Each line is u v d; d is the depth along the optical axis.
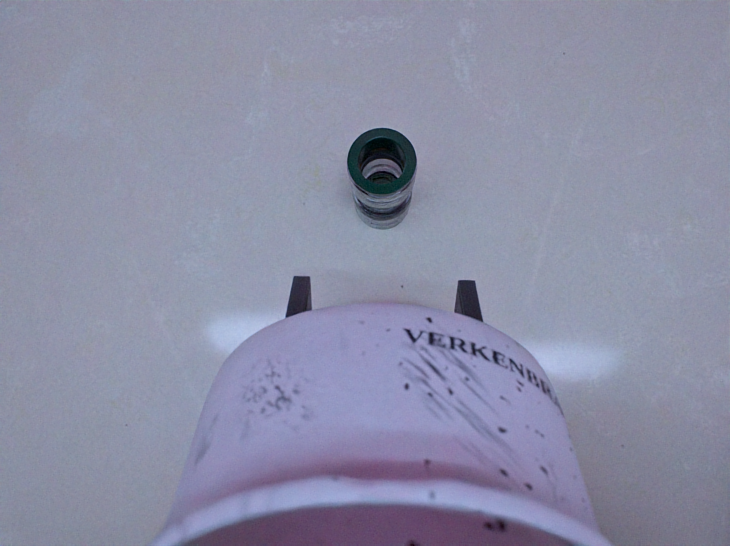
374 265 0.232
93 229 0.237
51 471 0.224
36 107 0.244
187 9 0.249
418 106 0.241
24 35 0.249
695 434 0.221
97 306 0.232
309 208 0.236
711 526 0.217
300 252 0.234
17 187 0.240
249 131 0.241
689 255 0.231
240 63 0.245
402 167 0.199
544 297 0.230
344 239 0.234
